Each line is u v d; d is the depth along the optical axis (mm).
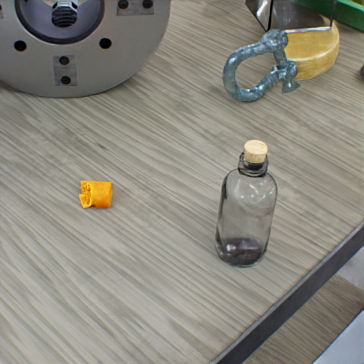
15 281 459
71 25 634
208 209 524
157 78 670
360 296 1219
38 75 614
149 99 640
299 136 604
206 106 635
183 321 439
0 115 610
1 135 587
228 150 583
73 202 524
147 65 689
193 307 449
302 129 613
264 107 638
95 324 434
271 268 479
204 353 420
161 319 440
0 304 443
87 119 611
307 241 501
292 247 496
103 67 616
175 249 490
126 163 564
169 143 588
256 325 442
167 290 459
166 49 716
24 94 639
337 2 756
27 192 531
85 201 522
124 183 544
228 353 425
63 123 604
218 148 585
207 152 580
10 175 546
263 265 481
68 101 632
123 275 468
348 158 582
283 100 649
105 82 627
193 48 720
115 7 576
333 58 689
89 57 607
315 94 660
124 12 581
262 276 473
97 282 462
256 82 672
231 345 428
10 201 522
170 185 544
